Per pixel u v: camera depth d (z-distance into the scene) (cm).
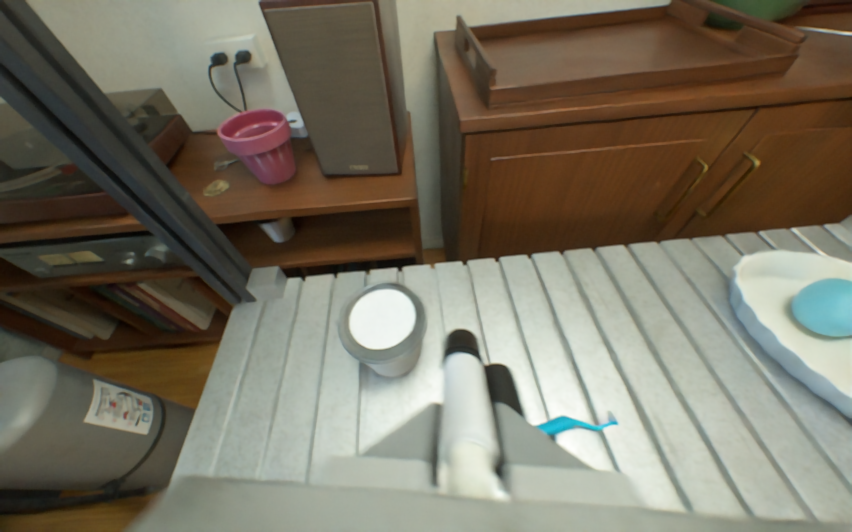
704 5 60.0
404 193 65.8
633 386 34.4
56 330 110.2
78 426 55.2
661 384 34.3
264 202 67.1
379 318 32.0
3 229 67.1
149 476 71.3
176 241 34.3
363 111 57.9
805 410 31.8
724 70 48.0
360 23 47.0
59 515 89.3
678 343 37.1
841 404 30.7
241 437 33.8
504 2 74.6
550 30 69.4
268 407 35.6
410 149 76.7
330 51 50.2
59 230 66.0
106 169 27.2
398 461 7.8
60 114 22.8
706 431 31.3
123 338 115.7
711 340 37.1
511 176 57.8
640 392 34.0
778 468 29.4
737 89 48.5
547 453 8.1
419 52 81.9
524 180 58.7
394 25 60.2
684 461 29.8
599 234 72.7
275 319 43.0
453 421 9.5
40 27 21.2
